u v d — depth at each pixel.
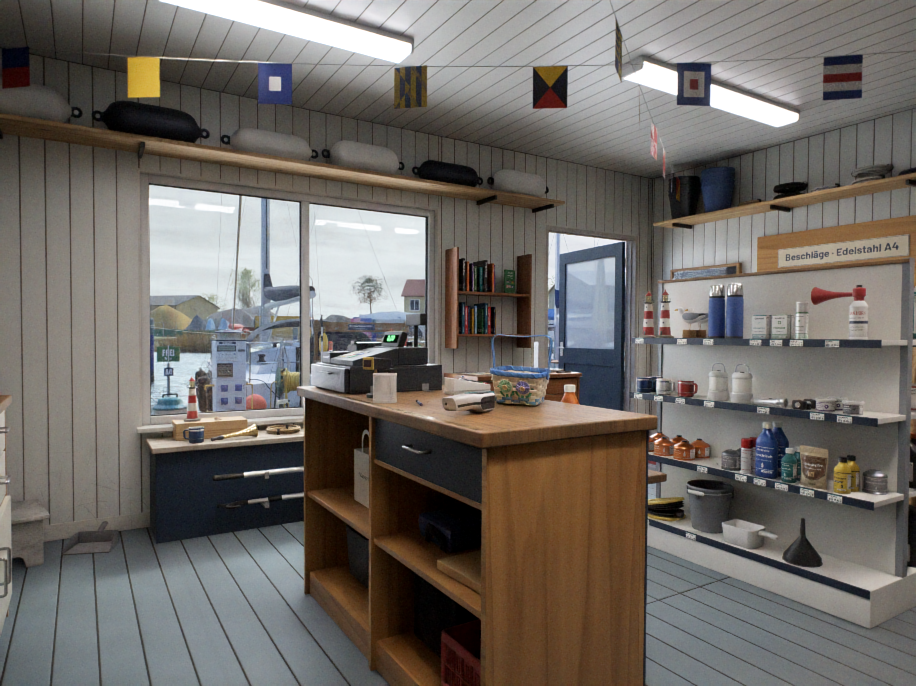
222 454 3.548
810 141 4.617
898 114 4.119
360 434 2.847
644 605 1.805
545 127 4.453
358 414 2.840
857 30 3.022
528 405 2.038
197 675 2.084
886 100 3.913
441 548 1.982
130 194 3.585
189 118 3.524
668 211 5.736
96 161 3.493
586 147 4.921
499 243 4.971
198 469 3.482
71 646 2.269
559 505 1.621
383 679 2.063
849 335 2.570
